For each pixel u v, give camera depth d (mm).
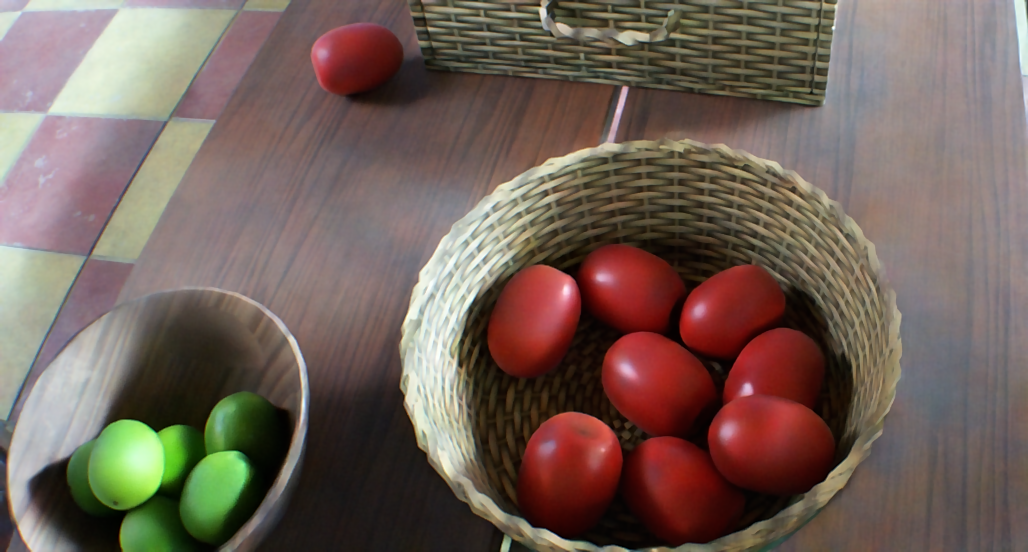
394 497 564
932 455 610
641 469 530
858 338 595
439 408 532
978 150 771
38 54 1054
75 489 483
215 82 1034
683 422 562
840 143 763
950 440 617
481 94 768
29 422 484
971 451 614
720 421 522
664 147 614
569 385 612
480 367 601
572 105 767
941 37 850
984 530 583
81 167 947
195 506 468
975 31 860
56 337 821
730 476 521
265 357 551
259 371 561
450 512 562
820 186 735
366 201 695
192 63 1051
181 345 556
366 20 814
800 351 580
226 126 731
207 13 1106
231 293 542
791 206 615
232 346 559
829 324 628
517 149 735
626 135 751
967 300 683
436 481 573
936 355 654
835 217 592
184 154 967
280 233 672
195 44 1071
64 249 882
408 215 690
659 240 663
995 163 764
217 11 1109
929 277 692
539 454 511
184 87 1027
